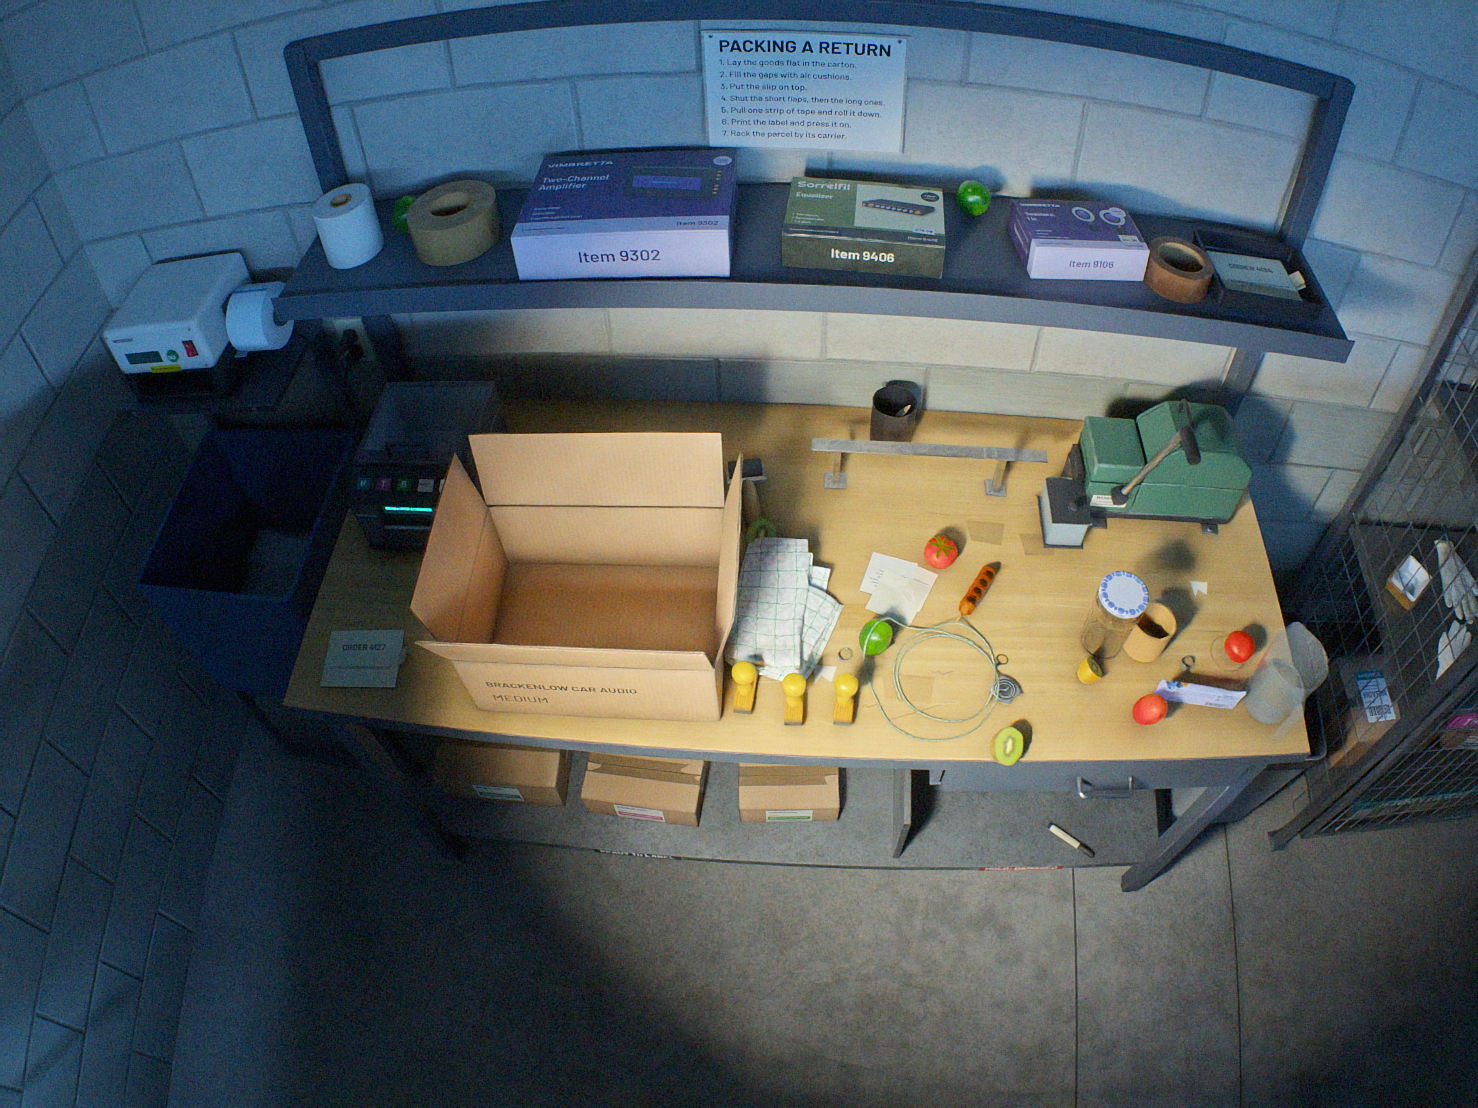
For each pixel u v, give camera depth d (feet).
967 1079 6.275
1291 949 6.646
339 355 5.680
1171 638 5.196
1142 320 4.298
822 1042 6.518
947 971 6.833
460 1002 6.660
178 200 5.004
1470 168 4.098
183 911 6.671
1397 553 6.397
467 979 6.784
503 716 4.983
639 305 4.485
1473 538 6.470
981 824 6.933
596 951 6.975
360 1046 6.351
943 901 7.193
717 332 5.887
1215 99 4.205
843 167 4.872
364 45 4.113
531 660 4.417
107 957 5.451
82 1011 4.969
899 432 5.900
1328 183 4.464
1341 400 5.793
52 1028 4.556
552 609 5.372
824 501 5.827
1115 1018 6.478
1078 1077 6.204
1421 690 5.653
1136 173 4.674
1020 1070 6.287
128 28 3.916
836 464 5.755
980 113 4.515
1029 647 5.194
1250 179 4.563
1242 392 5.657
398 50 4.296
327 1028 6.417
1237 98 4.169
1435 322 5.087
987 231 4.676
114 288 5.577
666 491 5.037
